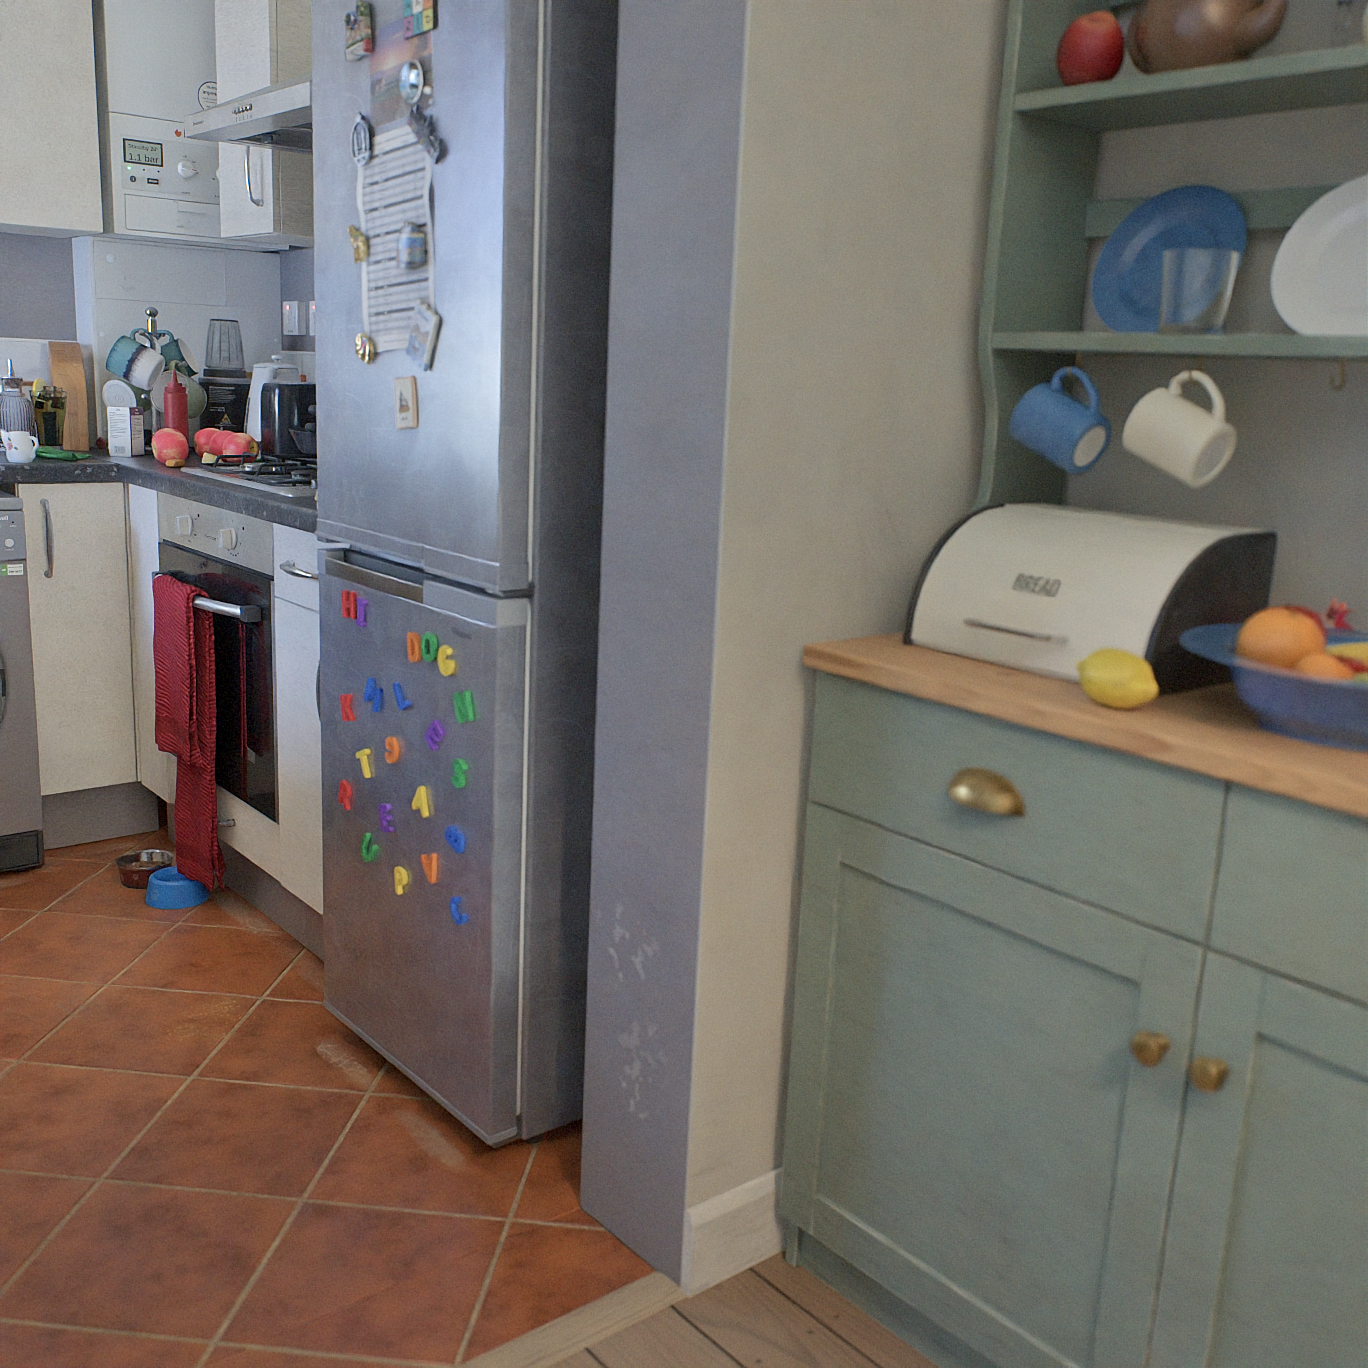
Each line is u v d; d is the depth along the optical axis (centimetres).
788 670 170.8
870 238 164.8
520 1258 186.7
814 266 160.0
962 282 176.7
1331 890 122.2
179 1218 191.9
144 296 354.0
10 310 346.7
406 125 190.5
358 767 223.8
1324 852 122.3
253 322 373.2
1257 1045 129.9
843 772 167.2
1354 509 161.9
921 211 169.4
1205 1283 136.4
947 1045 160.1
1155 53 155.5
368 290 203.8
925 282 172.4
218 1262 183.1
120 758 328.7
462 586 195.8
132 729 329.2
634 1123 185.9
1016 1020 151.9
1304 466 165.9
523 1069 206.0
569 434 187.8
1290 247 157.8
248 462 321.0
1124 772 137.1
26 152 313.4
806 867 174.0
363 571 214.3
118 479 313.6
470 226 180.9
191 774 292.2
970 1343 161.4
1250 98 154.6
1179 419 153.9
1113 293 173.7
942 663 160.2
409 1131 216.1
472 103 177.4
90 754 324.0
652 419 166.7
